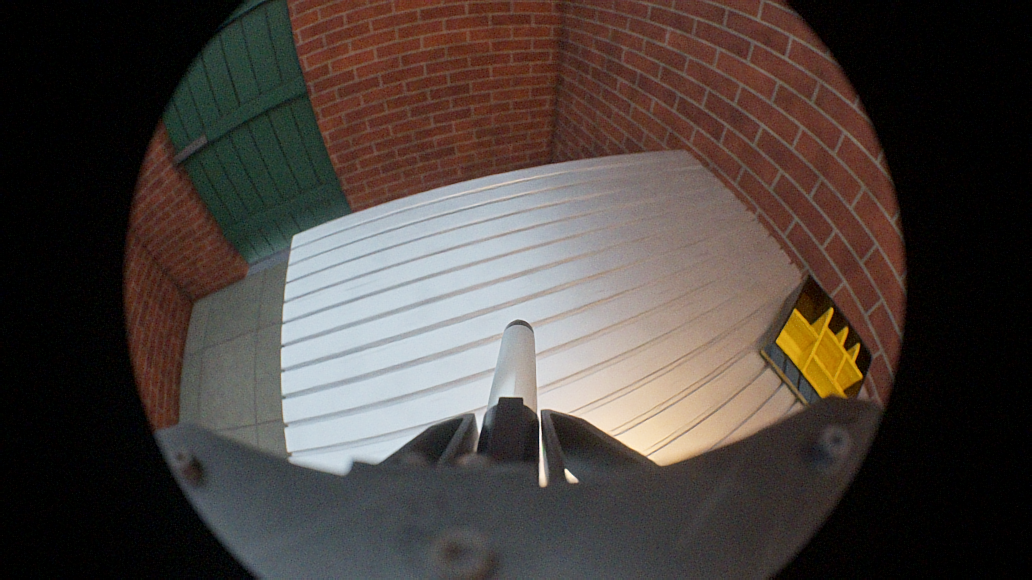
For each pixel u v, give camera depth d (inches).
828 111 13.90
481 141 66.65
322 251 22.03
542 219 23.80
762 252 22.60
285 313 18.52
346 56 39.53
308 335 17.66
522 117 65.00
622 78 41.21
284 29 30.51
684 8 23.20
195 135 33.83
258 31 27.41
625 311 19.07
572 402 15.77
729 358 16.87
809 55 12.51
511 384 4.06
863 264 15.13
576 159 65.70
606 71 43.93
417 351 17.39
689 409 15.15
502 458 2.49
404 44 42.52
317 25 31.79
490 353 17.44
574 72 52.67
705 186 27.89
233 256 59.43
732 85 23.88
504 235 23.20
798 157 19.85
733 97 24.62
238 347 52.79
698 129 32.05
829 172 16.71
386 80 47.01
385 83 47.43
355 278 20.75
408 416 15.12
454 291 19.91
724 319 18.61
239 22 23.03
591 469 2.95
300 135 50.18
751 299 19.57
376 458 13.58
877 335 13.77
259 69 33.81
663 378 16.38
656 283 20.96
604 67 43.88
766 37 16.00
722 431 14.12
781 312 17.69
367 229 23.27
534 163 77.07
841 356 13.38
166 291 45.98
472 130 63.52
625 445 2.56
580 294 19.81
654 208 25.09
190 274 52.70
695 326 18.35
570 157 67.93
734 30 19.14
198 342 51.91
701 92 28.71
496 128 65.20
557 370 16.86
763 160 24.52
